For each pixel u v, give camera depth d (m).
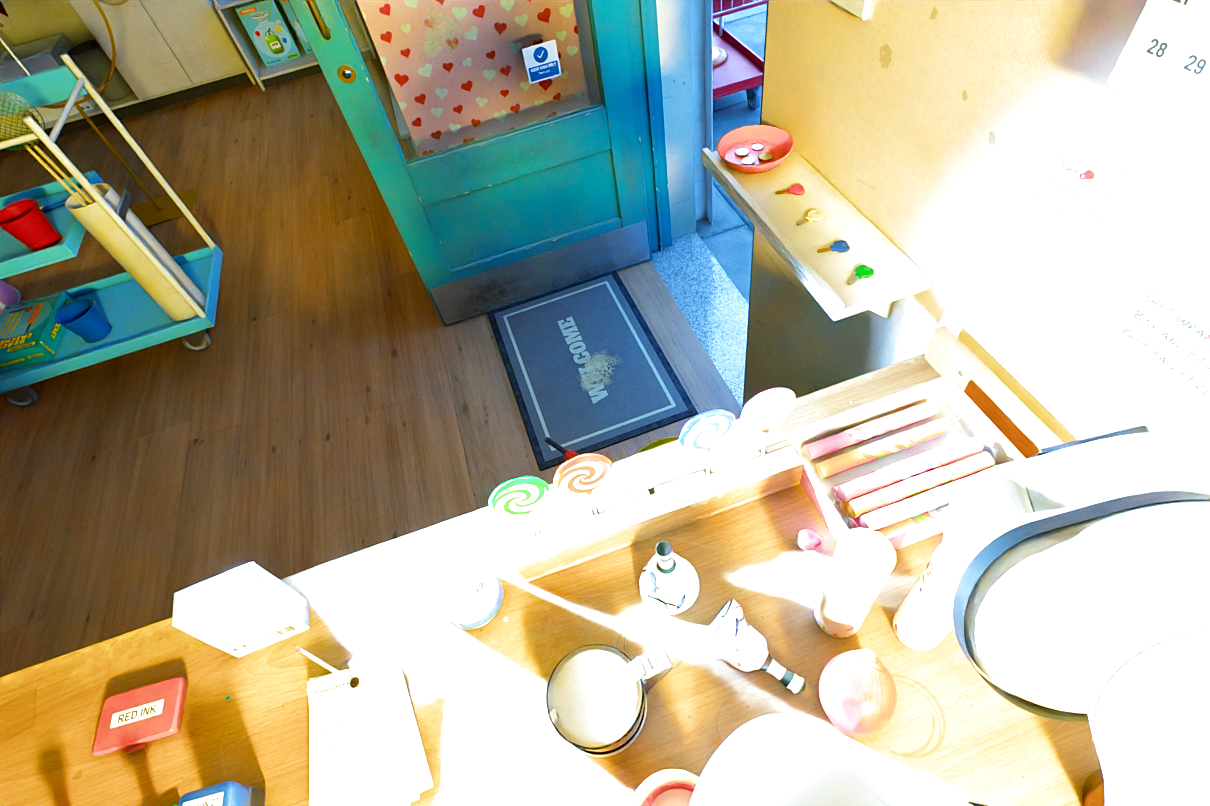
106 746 0.708
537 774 0.644
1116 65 0.528
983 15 0.660
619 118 2.030
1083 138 0.600
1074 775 0.581
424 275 2.241
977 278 0.795
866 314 1.074
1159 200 0.553
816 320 1.260
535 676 0.704
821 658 0.673
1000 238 0.738
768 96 1.146
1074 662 0.237
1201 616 0.178
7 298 2.926
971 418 0.793
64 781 0.707
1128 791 0.157
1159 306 0.561
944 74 0.737
